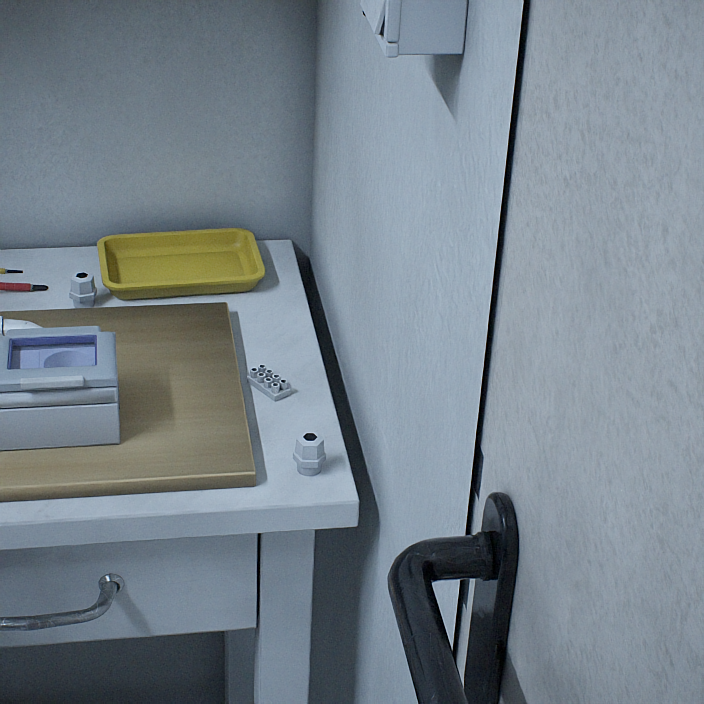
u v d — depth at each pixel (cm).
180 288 138.9
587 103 61.9
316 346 133.5
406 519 106.1
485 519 79.3
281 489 115.1
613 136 58.9
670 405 54.1
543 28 67.7
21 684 179.5
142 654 180.0
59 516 111.1
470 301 83.5
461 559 77.5
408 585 74.9
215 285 139.5
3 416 113.5
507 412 77.3
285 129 145.2
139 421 119.6
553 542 70.0
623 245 58.3
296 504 113.7
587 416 63.9
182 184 146.7
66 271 143.4
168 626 122.2
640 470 57.6
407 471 104.9
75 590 118.6
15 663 177.5
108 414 114.9
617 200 58.7
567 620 68.3
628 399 58.6
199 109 142.7
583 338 63.9
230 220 149.7
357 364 125.1
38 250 146.8
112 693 182.7
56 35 136.5
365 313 119.8
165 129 143.3
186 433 118.5
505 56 73.7
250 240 145.9
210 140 144.6
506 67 73.6
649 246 55.4
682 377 52.8
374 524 120.3
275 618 123.6
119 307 135.0
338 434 121.8
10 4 134.3
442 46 81.7
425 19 80.7
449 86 86.2
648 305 55.8
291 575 121.3
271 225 150.8
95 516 111.3
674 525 54.2
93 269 144.0
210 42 139.2
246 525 113.9
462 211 84.4
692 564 52.7
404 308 103.1
